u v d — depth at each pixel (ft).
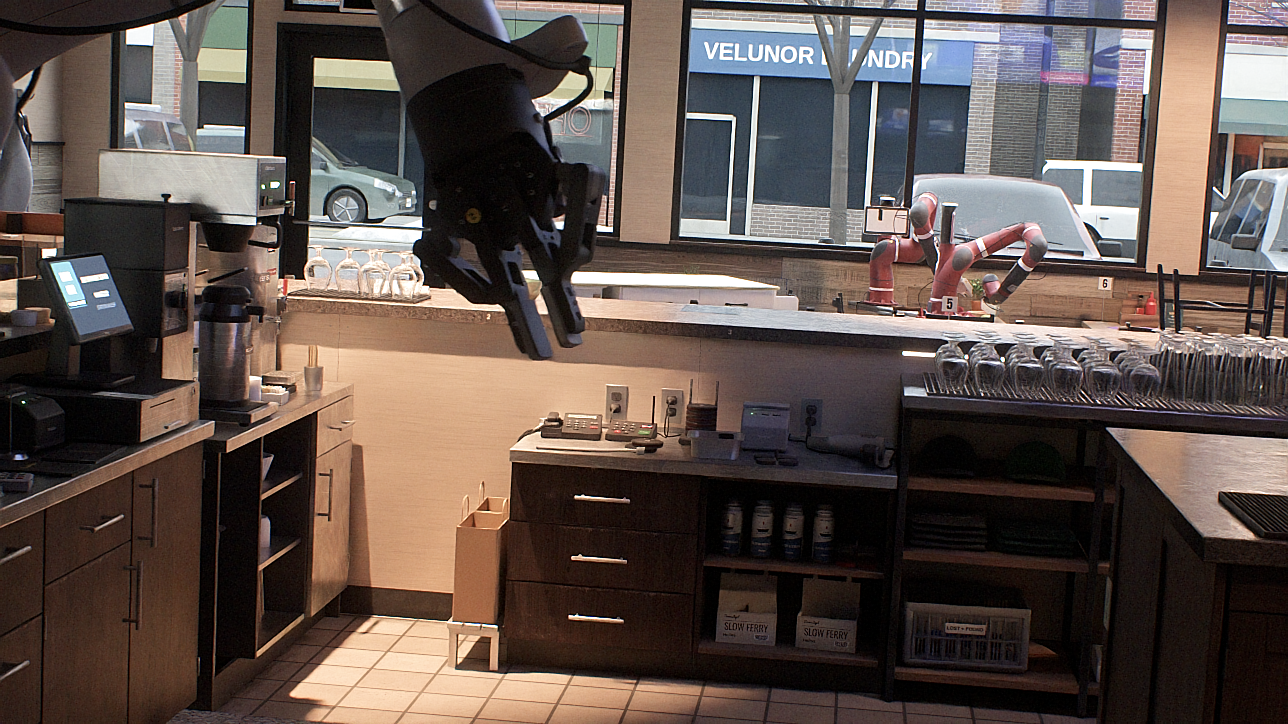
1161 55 36.400
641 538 19.206
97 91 38.681
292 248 38.973
